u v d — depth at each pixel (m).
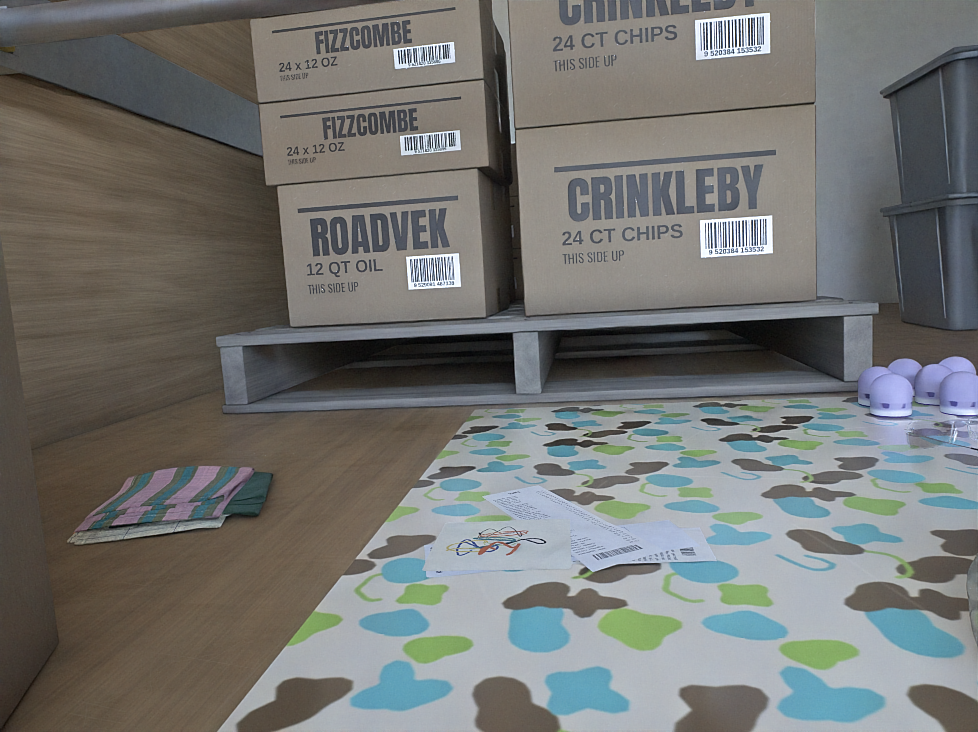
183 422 1.117
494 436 0.877
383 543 0.540
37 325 0.996
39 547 0.399
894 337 1.650
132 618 0.446
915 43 2.627
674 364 1.428
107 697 0.359
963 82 1.608
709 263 1.117
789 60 1.066
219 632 0.420
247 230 1.627
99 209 1.134
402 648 0.384
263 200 1.715
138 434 1.042
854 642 0.363
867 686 0.325
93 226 1.118
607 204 1.123
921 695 0.316
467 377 1.424
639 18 1.083
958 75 1.610
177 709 0.345
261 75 1.214
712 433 0.823
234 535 0.586
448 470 0.734
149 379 1.243
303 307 1.256
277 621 0.430
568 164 1.123
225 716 0.337
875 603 0.402
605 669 0.352
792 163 1.084
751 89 1.078
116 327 1.162
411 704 0.333
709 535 0.517
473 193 1.180
